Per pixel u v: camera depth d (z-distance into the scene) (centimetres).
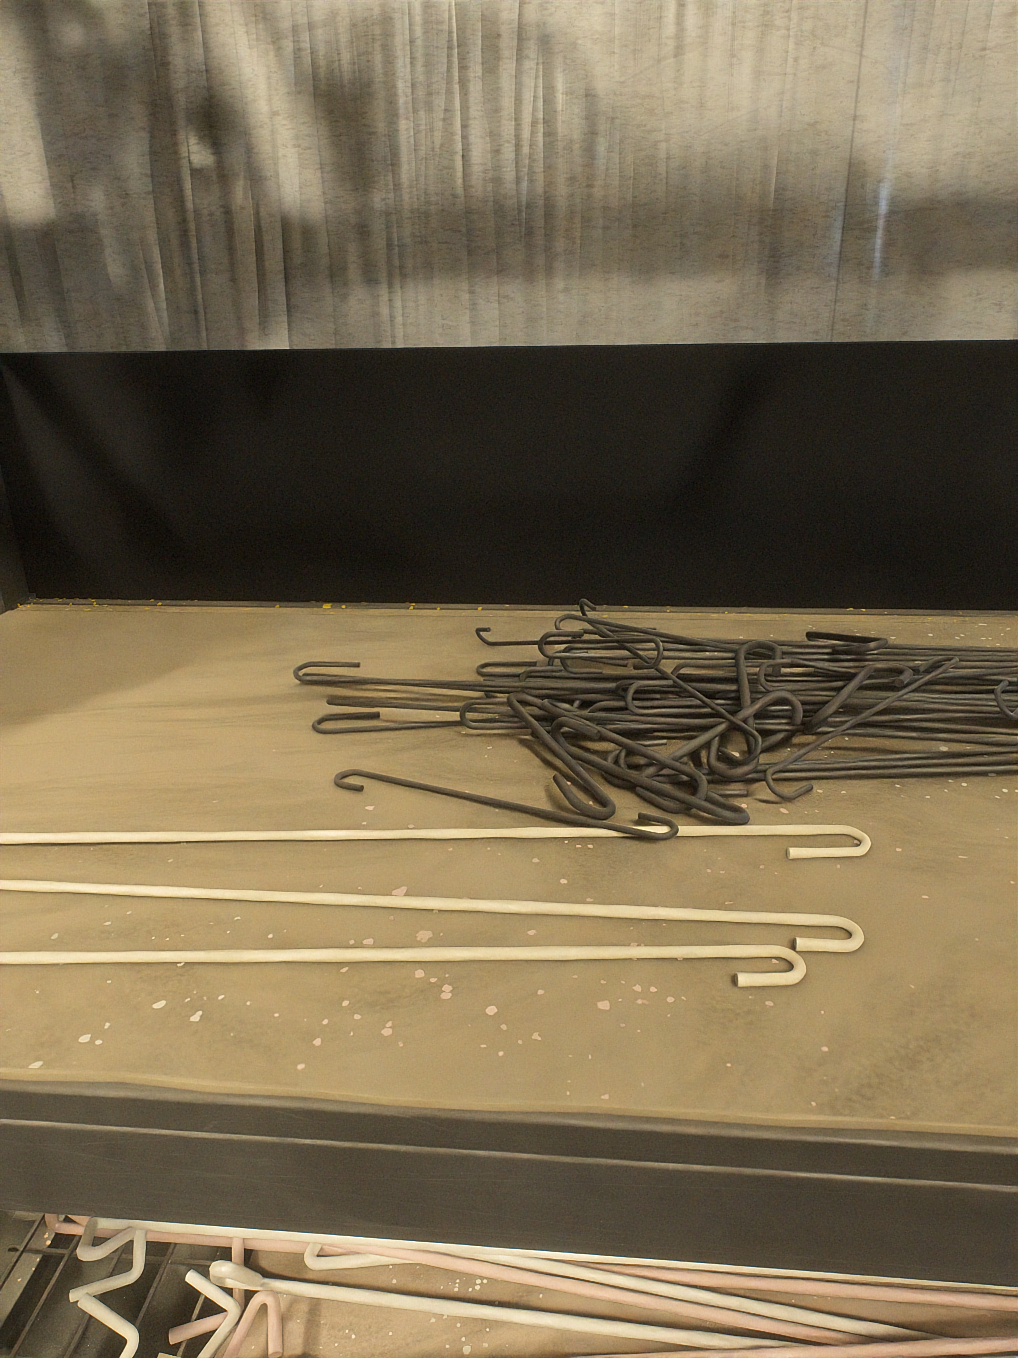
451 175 100.2
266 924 43.0
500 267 103.3
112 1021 37.3
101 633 82.1
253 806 53.2
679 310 103.3
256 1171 35.3
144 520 91.0
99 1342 109.4
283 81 98.4
